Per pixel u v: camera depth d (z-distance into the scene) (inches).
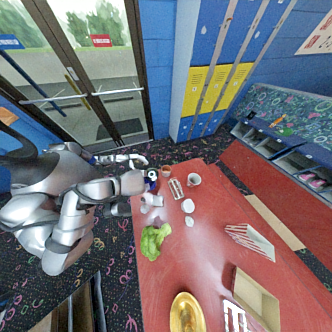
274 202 24.08
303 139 52.84
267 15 30.77
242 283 14.06
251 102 72.13
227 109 60.83
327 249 17.97
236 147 29.66
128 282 31.93
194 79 39.27
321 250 18.74
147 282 14.34
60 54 32.85
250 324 11.97
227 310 12.65
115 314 28.08
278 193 22.75
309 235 19.75
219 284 14.06
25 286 31.88
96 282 31.87
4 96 35.46
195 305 12.38
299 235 21.27
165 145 77.59
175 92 49.87
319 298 19.34
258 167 25.31
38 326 18.20
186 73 37.15
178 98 48.65
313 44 59.59
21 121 41.86
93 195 6.32
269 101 62.70
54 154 11.88
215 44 31.51
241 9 27.82
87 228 7.14
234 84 47.41
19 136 8.56
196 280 14.36
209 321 12.17
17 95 37.12
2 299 29.16
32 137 44.29
